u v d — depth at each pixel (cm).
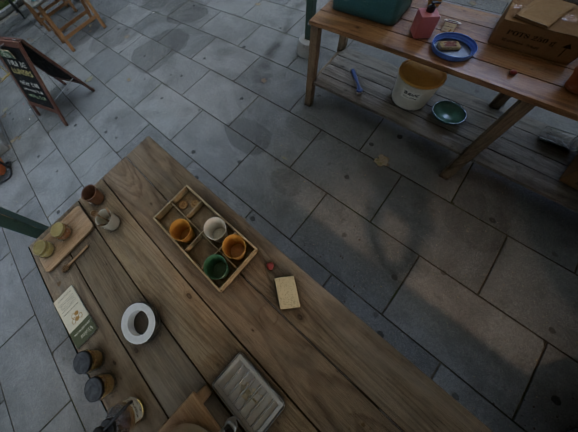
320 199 172.7
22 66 238.6
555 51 98.1
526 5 104.3
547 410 95.5
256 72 249.6
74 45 367.4
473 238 136.9
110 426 61.3
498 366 107.2
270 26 281.4
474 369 109.1
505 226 135.3
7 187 251.1
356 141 187.7
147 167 123.0
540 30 97.4
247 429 64.4
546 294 115.3
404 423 58.7
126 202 115.7
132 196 116.6
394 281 137.1
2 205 240.0
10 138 291.7
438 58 116.7
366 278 141.6
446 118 150.6
